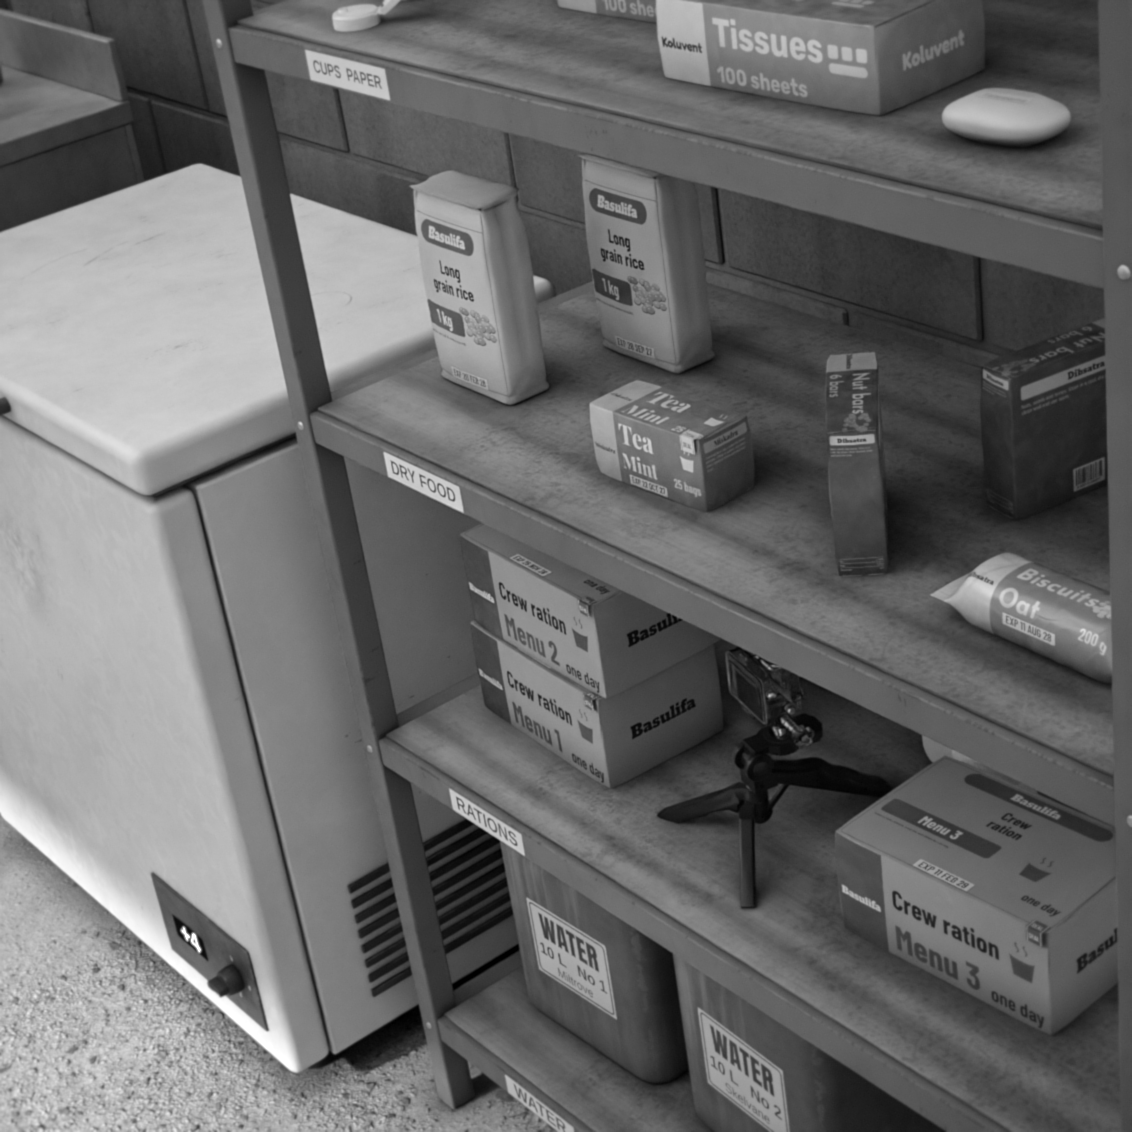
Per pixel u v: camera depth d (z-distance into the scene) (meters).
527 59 1.721
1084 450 1.757
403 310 2.444
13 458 2.496
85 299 2.615
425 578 2.479
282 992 2.534
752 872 1.993
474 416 2.072
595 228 2.095
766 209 2.476
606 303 2.129
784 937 1.938
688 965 2.164
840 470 1.666
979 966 1.813
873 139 1.442
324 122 3.176
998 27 1.625
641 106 1.574
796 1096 2.083
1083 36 1.577
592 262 2.125
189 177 2.981
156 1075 2.691
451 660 2.540
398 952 2.629
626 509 1.863
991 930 1.781
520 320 2.050
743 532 1.799
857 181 1.393
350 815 2.517
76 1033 2.783
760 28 1.528
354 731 2.482
